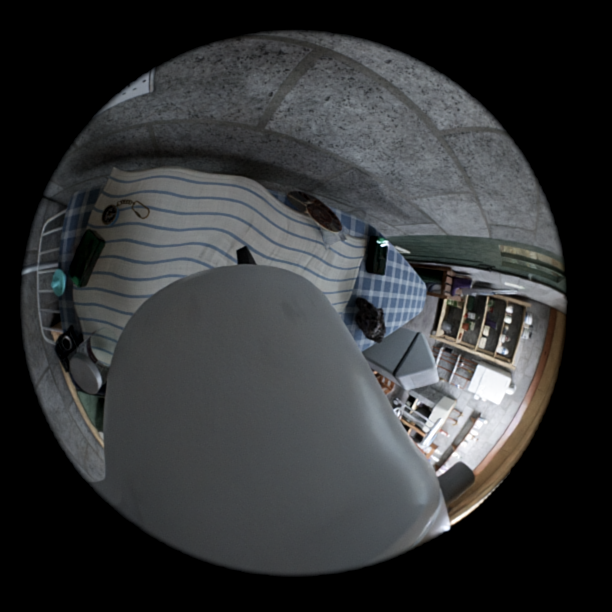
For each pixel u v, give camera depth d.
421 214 0.513
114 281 0.223
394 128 0.182
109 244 0.205
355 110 0.167
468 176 0.204
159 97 0.088
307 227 0.361
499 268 0.792
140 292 0.252
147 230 0.236
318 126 0.227
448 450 1.912
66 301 0.165
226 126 0.224
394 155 0.261
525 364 1.010
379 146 0.247
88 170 0.164
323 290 0.408
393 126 0.177
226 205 0.287
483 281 1.480
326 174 0.413
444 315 2.487
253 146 0.303
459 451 1.675
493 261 0.726
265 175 0.448
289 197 0.303
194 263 0.286
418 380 1.083
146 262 0.248
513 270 0.648
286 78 0.113
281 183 0.502
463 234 0.525
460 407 2.040
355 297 0.455
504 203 0.189
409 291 0.565
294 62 0.078
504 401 1.227
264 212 0.318
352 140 0.251
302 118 0.208
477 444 1.383
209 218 0.280
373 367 1.457
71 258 0.160
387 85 0.090
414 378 1.066
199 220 0.274
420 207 0.461
